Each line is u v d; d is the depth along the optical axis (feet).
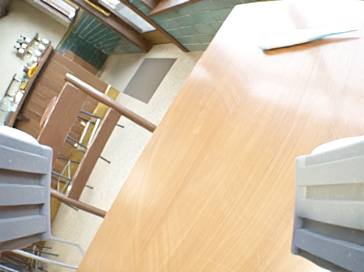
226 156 0.706
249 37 0.883
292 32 0.669
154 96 6.854
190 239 0.653
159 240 0.736
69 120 2.191
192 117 0.910
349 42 0.529
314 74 0.592
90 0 7.135
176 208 0.752
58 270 6.830
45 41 11.818
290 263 0.422
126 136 6.996
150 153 1.005
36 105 7.512
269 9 0.871
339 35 0.565
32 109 7.460
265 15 0.872
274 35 0.728
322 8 0.653
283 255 0.445
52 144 2.134
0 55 10.602
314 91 0.573
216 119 0.810
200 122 0.863
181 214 0.725
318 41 0.621
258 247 0.499
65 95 2.105
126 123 7.417
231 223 0.586
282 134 0.598
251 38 0.871
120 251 0.852
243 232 0.548
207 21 4.380
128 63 10.436
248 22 0.935
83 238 6.310
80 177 2.338
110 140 7.772
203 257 0.591
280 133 0.604
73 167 9.101
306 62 0.629
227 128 0.754
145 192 0.908
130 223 0.888
